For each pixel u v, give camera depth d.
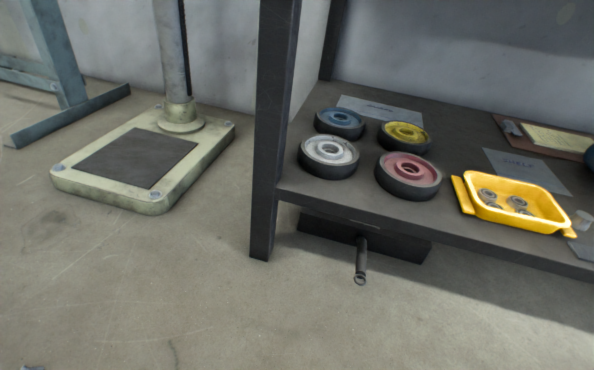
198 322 0.542
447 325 0.601
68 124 0.996
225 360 0.499
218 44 1.097
